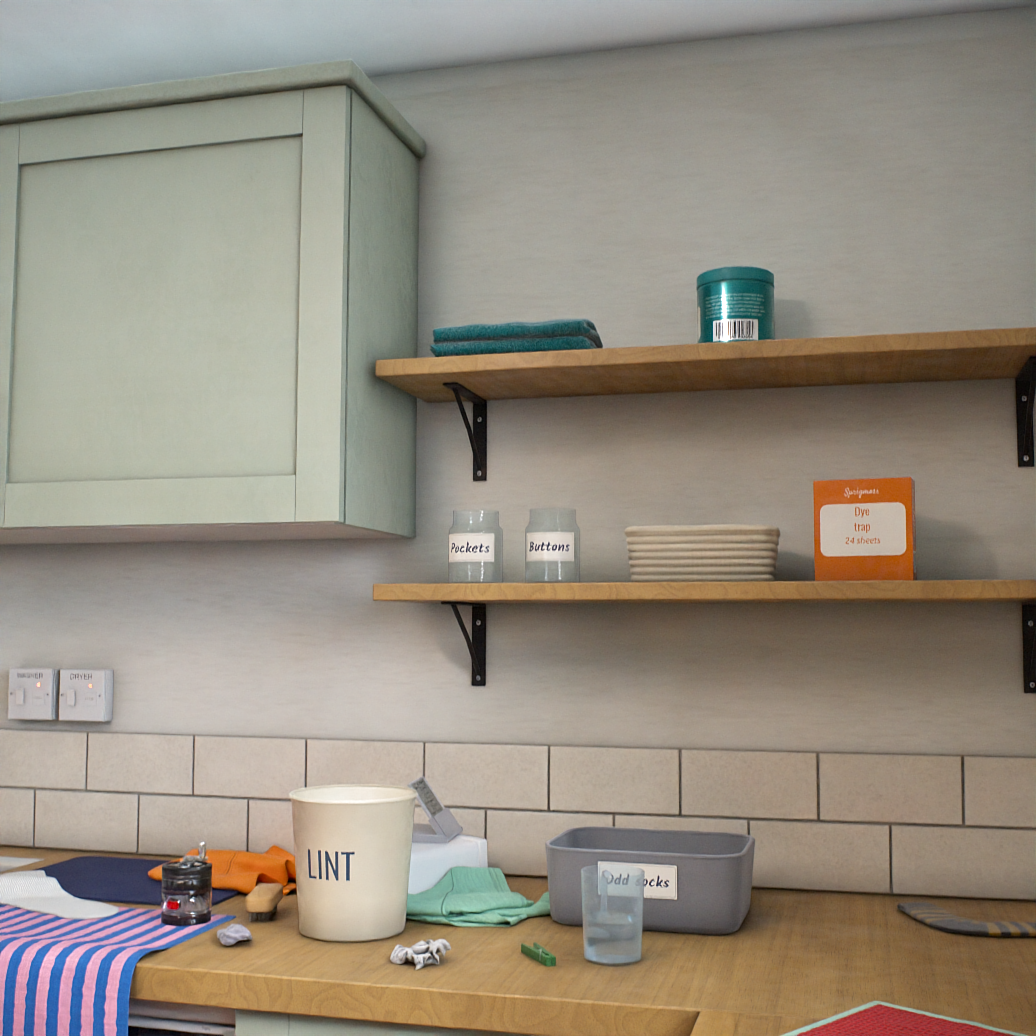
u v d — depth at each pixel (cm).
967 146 187.7
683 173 198.2
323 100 180.5
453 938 156.5
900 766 182.5
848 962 145.3
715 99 197.9
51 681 216.2
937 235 187.8
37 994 144.5
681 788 190.3
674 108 199.4
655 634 193.8
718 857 157.6
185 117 186.0
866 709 185.2
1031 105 185.8
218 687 211.4
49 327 190.0
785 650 188.8
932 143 189.0
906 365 174.7
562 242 202.3
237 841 207.5
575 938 156.7
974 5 186.9
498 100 206.9
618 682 194.7
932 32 190.2
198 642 213.0
